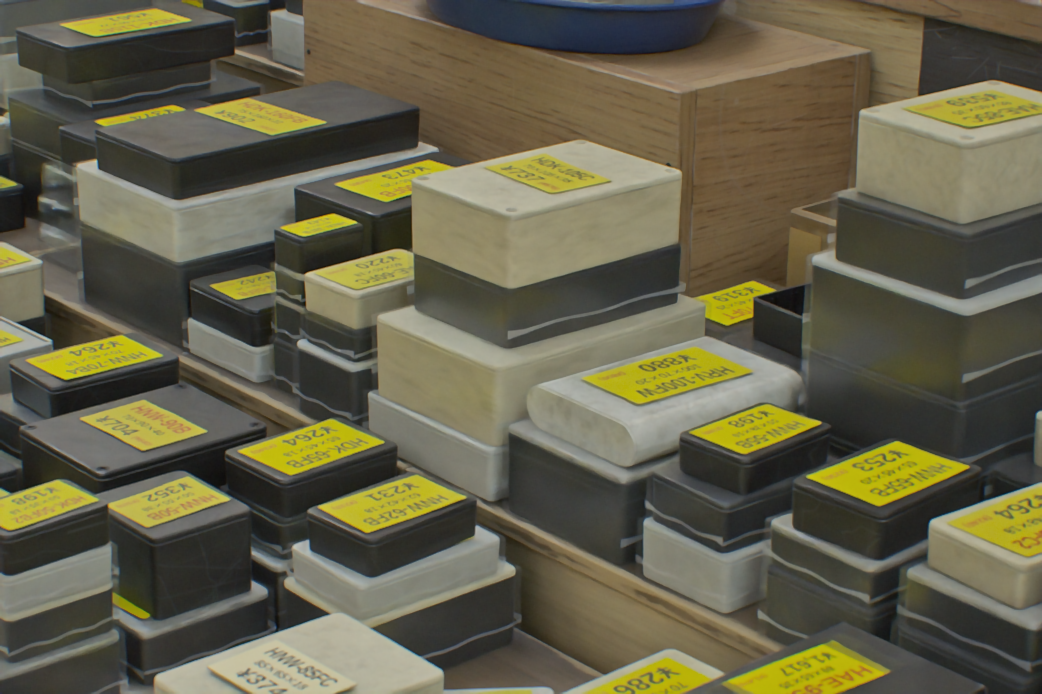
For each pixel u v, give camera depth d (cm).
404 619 104.8
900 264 103.1
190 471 113.0
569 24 131.2
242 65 158.2
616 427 105.0
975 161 100.4
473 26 135.3
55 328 137.0
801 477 97.6
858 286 104.4
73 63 142.8
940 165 101.2
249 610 107.8
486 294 111.7
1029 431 105.3
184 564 105.4
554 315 112.7
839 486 96.7
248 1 159.2
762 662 89.9
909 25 132.2
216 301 125.7
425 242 114.2
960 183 100.6
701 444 101.9
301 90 139.4
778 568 98.8
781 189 132.3
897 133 102.6
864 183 104.7
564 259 112.1
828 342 106.5
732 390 108.3
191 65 148.5
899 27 132.8
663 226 115.7
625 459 105.0
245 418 116.0
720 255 130.6
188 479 109.5
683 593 103.2
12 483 117.7
